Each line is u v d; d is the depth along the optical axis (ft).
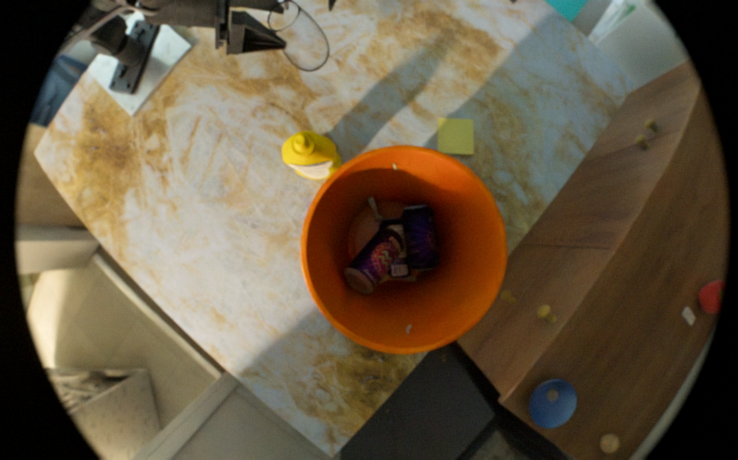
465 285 1.500
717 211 2.121
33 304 4.661
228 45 1.405
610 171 2.926
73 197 2.172
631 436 2.055
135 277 2.152
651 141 2.559
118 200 2.172
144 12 1.164
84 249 4.440
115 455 3.359
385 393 2.131
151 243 2.162
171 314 2.144
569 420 2.062
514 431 2.316
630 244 2.109
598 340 2.084
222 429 3.502
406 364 2.138
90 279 4.687
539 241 3.327
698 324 2.087
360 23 2.223
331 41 2.217
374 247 1.735
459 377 3.184
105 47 1.766
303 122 2.195
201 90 2.202
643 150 2.600
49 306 4.664
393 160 1.383
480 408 2.540
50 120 3.290
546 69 2.217
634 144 2.812
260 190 2.177
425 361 4.187
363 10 2.227
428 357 4.197
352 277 1.709
